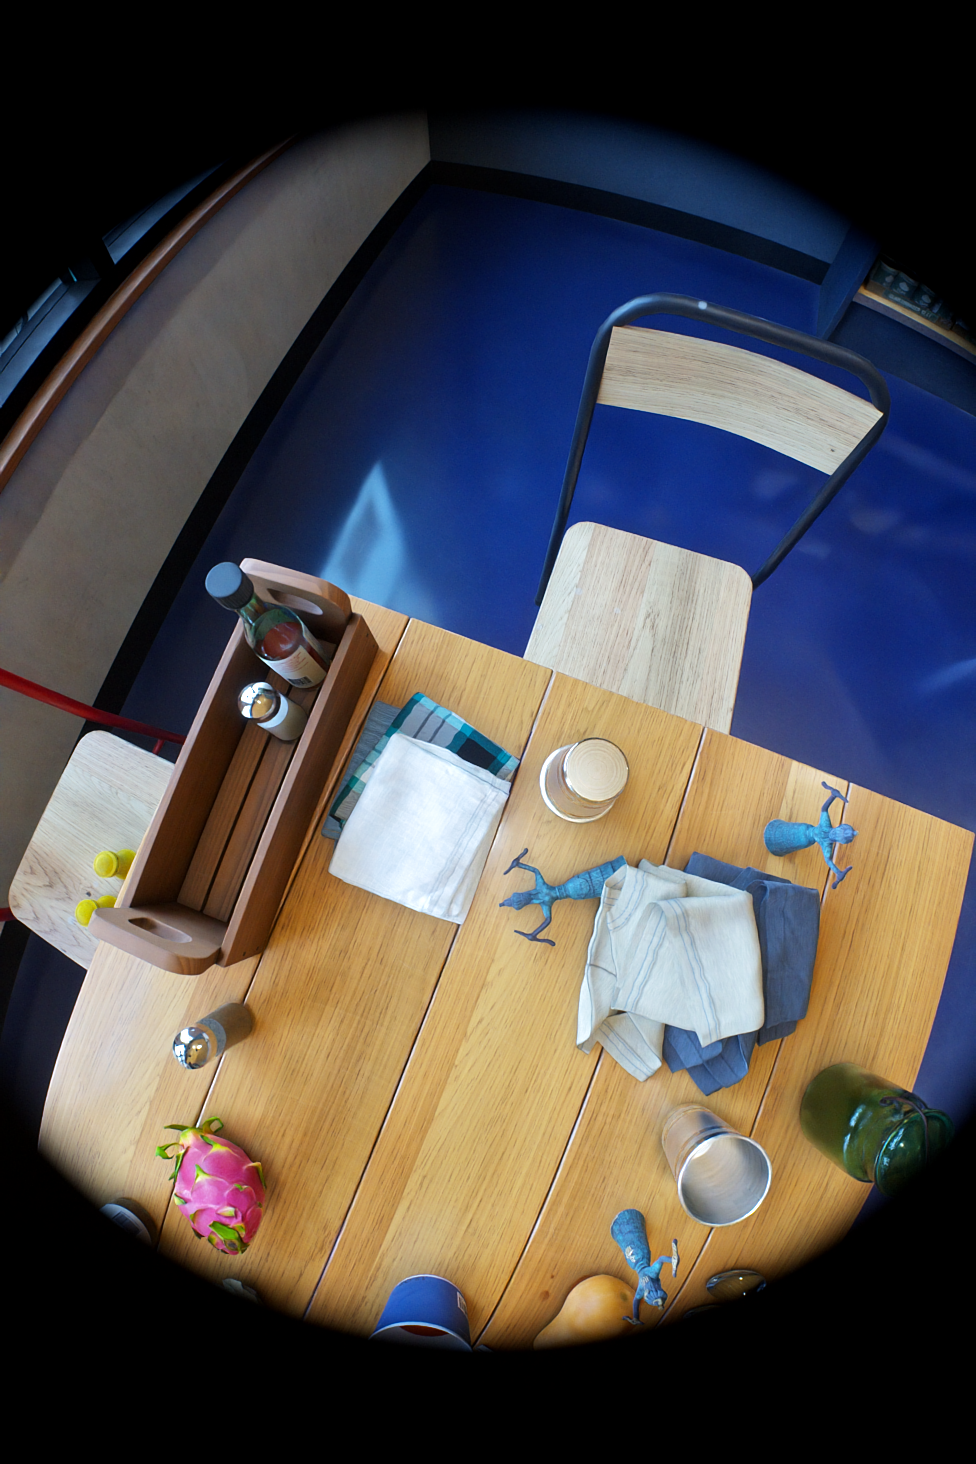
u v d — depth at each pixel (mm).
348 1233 421
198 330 1099
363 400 1512
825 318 1535
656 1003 443
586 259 1662
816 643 1345
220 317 1144
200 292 1053
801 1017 443
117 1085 447
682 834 504
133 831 785
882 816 507
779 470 1466
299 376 1536
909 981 471
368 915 486
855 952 478
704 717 829
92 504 1014
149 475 1135
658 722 528
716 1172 409
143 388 1024
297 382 1530
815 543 1412
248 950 441
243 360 1282
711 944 445
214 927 450
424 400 1511
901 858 498
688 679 843
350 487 1442
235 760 509
